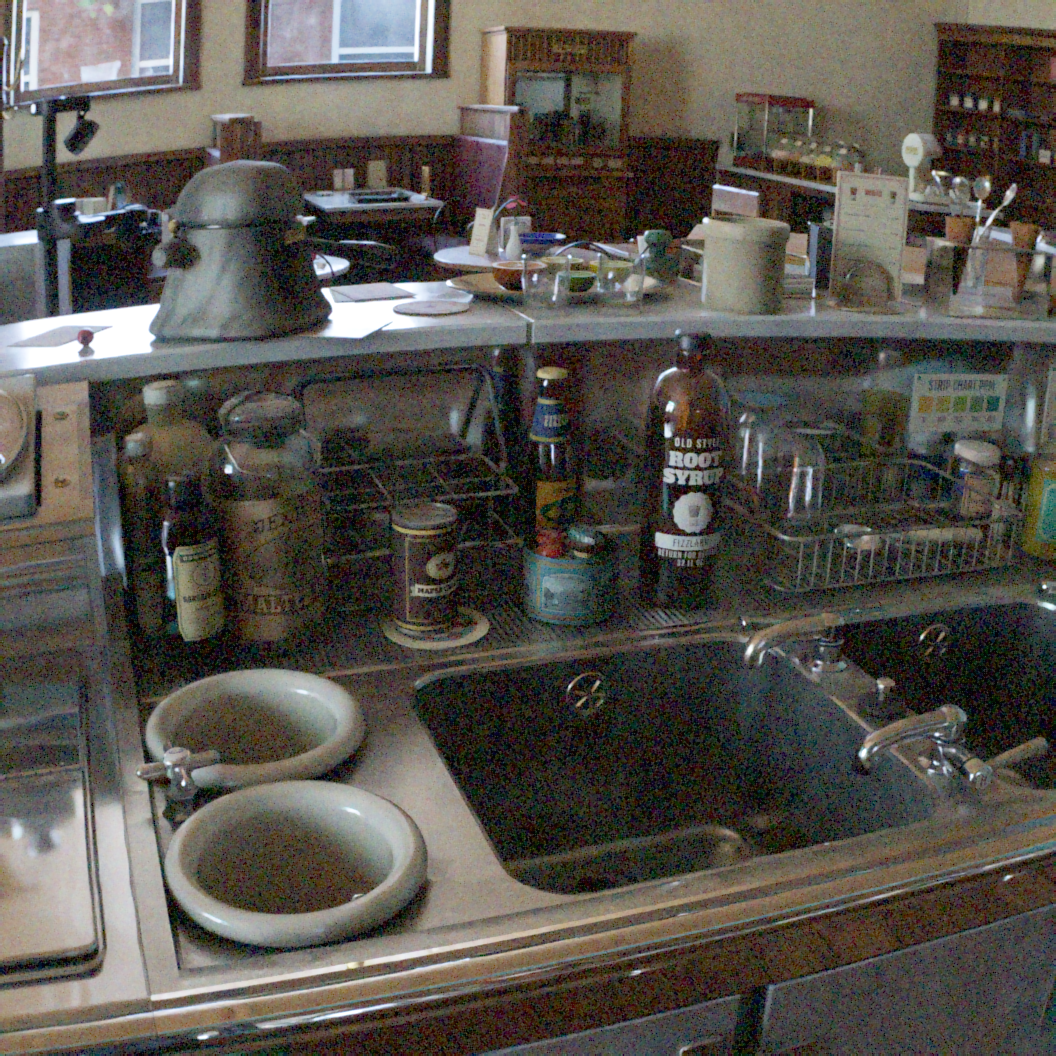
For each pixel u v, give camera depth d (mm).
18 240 4329
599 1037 892
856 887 918
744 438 1634
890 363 1664
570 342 1470
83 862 879
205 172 1289
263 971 811
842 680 1275
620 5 6888
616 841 1421
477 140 6460
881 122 7849
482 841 998
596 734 1354
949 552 1622
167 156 6349
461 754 1303
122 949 817
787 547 1600
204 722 1161
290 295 1429
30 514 1104
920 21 7583
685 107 7348
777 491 1688
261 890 1022
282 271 1418
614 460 1580
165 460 1247
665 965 869
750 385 1602
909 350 1665
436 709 1267
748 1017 972
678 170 7528
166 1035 746
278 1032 772
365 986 797
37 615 1181
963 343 1692
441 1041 840
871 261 1631
